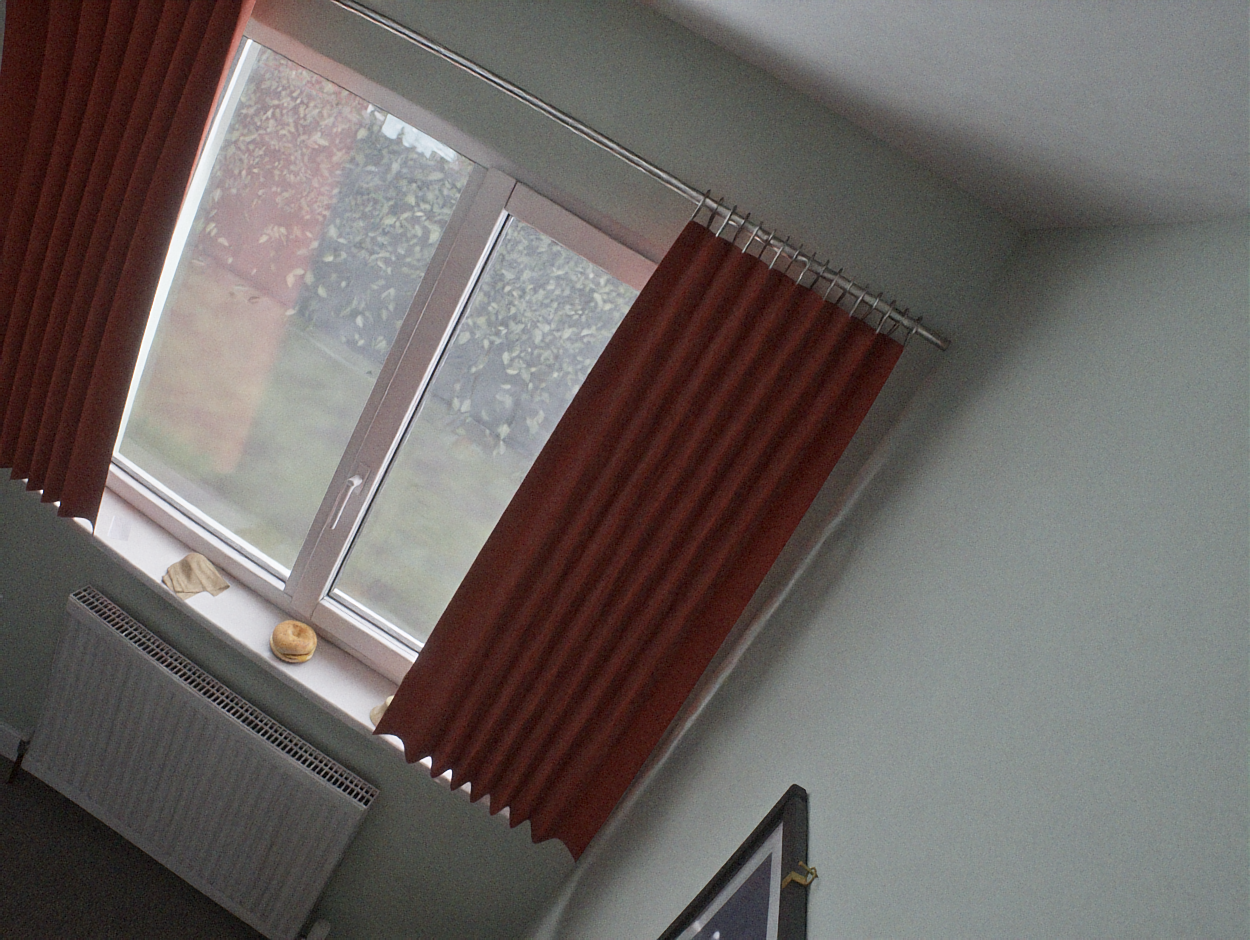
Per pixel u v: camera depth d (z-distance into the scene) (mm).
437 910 1899
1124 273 782
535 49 1343
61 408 1653
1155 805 377
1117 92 534
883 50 791
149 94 1407
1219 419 501
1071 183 832
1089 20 463
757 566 1408
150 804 1902
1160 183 651
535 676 1586
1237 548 422
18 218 1525
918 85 841
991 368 1044
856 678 876
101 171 1467
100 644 1785
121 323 1550
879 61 840
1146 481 551
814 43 926
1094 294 835
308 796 1763
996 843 481
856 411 1298
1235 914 324
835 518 1375
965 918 462
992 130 833
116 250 1500
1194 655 409
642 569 1442
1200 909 334
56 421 1661
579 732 1553
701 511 1423
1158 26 433
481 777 1637
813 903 660
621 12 1298
